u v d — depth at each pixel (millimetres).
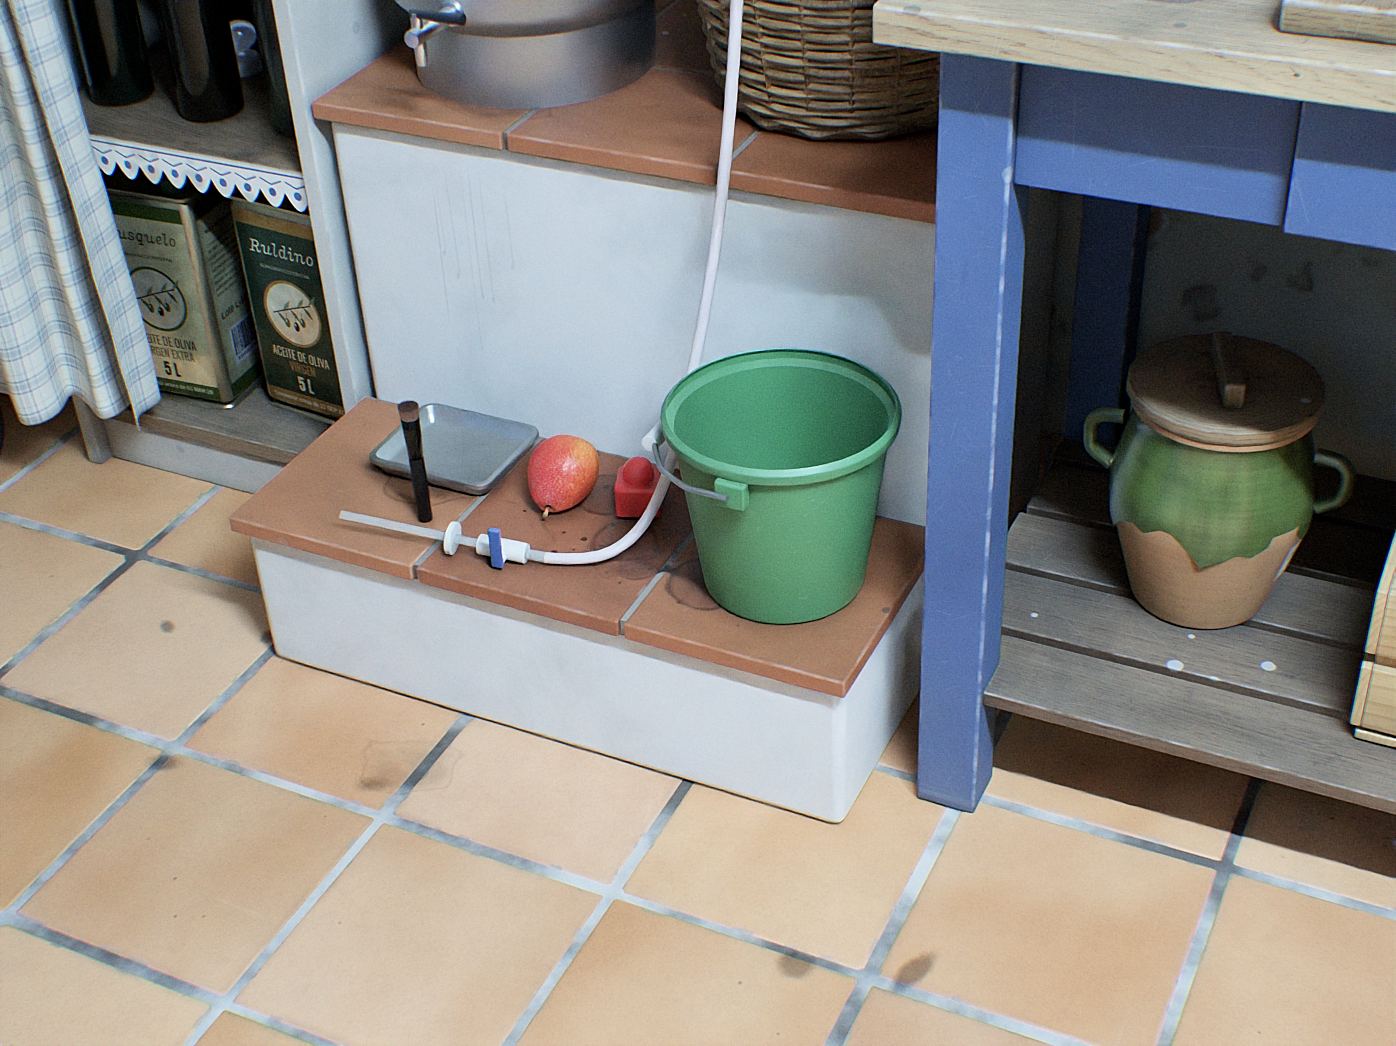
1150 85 1397
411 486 2025
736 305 1884
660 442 1790
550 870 1838
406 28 2104
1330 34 1312
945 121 1473
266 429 2337
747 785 1886
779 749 1837
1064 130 1446
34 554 2300
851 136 1836
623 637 1848
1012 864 1816
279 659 2116
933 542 1705
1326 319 2052
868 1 1711
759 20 1755
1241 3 1375
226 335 2335
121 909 1818
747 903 1790
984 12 1382
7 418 2559
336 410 2321
